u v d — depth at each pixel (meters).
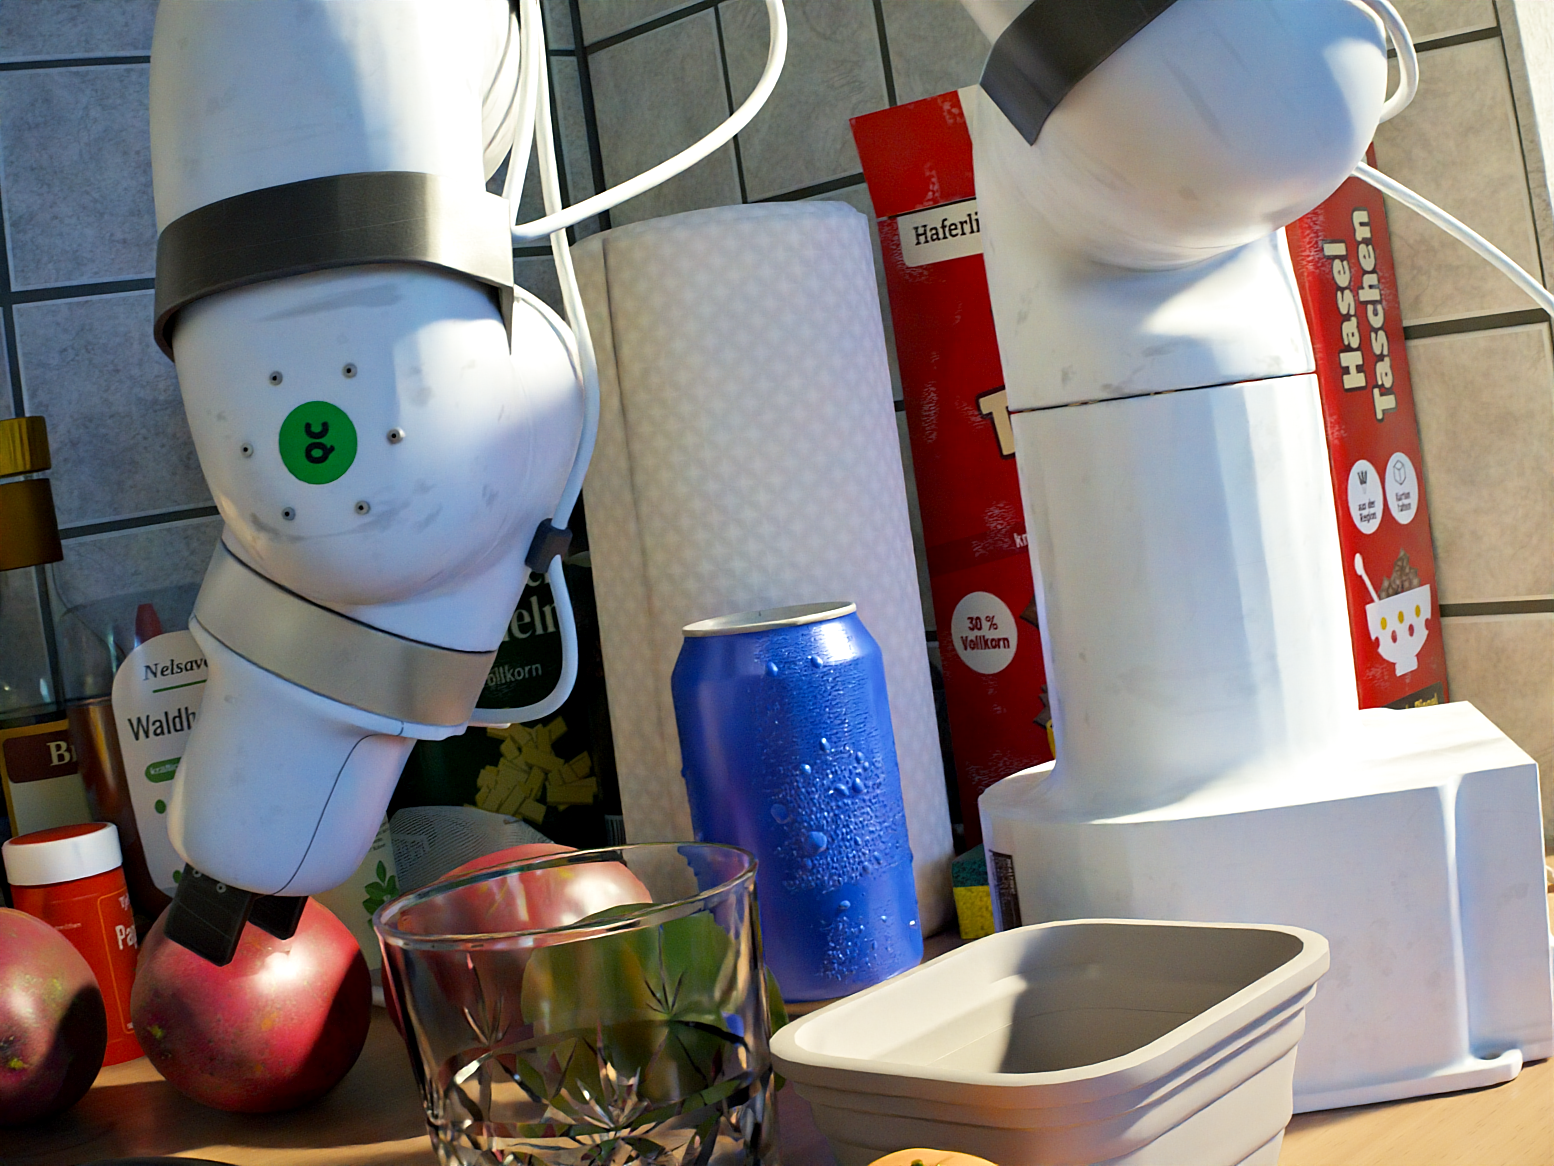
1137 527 0.502
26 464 0.761
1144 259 0.487
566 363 0.510
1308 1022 0.484
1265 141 0.407
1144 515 0.501
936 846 0.728
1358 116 0.412
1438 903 0.476
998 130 0.487
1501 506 0.705
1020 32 0.407
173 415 0.866
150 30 0.860
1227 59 0.399
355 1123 0.590
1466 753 0.504
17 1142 0.601
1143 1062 0.370
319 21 0.436
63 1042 0.597
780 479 0.693
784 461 0.693
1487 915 0.484
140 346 0.856
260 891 0.514
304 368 0.441
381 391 0.442
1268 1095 0.416
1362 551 0.684
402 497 0.447
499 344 0.460
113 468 0.846
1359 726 0.526
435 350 0.444
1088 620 0.515
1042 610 0.535
